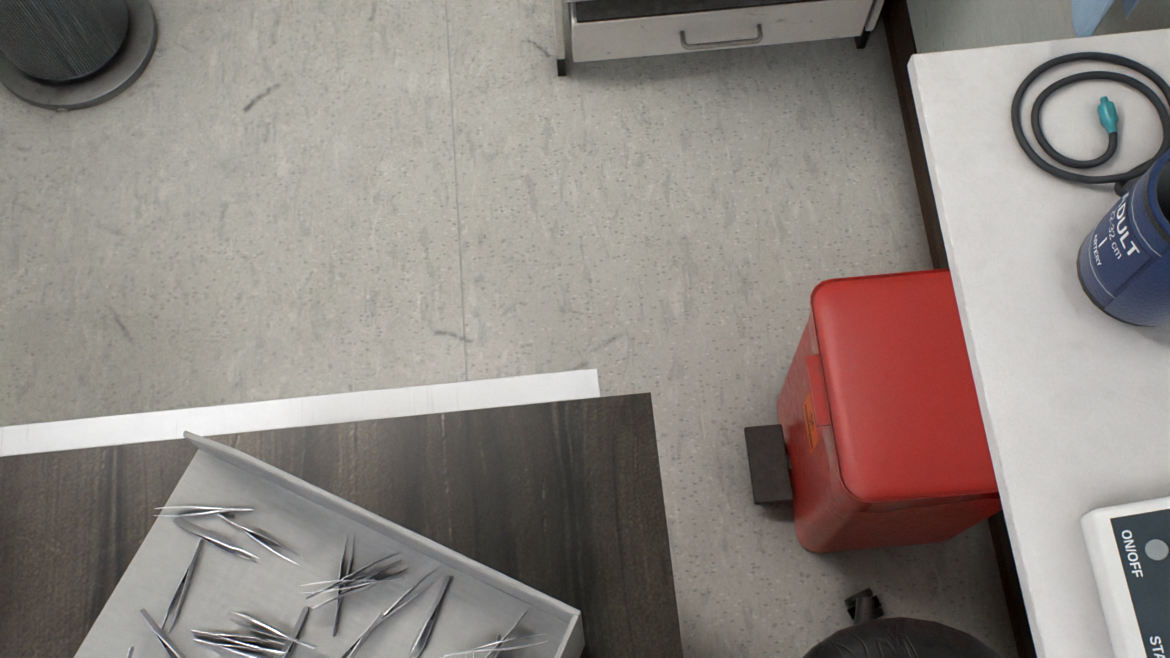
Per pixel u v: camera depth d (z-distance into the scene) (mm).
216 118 2212
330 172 2167
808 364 1551
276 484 941
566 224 2121
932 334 1543
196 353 2045
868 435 1500
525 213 2130
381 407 1123
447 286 2082
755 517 1924
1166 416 991
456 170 2164
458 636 896
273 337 2053
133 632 903
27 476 1103
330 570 916
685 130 2185
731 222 2116
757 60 2236
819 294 1580
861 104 2197
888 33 2242
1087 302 1028
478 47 2258
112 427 1122
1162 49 1117
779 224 2112
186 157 2183
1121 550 913
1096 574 934
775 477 1884
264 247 2115
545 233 2115
